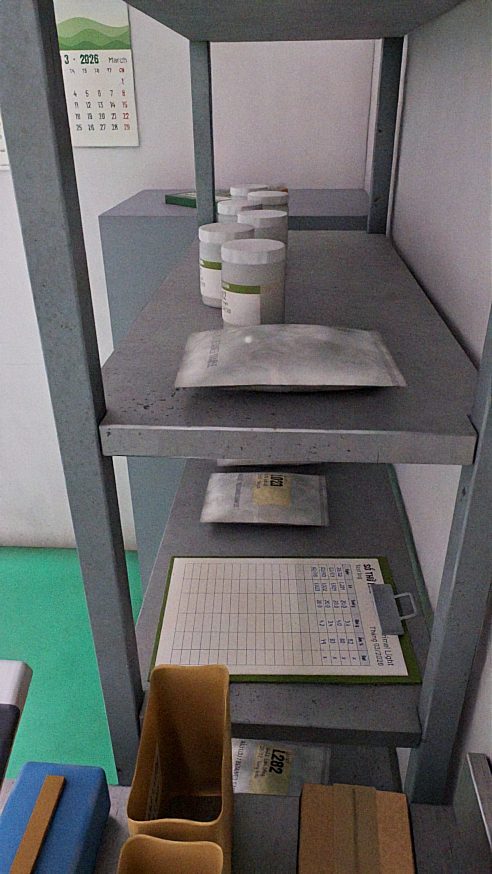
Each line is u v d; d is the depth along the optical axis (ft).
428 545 2.839
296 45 5.247
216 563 2.964
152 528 5.752
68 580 7.496
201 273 2.623
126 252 4.560
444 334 2.314
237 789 3.160
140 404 1.799
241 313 2.262
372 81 5.313
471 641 1.956
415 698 2.307
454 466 2.433
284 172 5.723
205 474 3.712
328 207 4.680
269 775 3.205
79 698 6.004
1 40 1.265
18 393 7.007
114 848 1.977
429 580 2.804
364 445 1.658
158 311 2.608
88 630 6.779
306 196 5.239
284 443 1.672
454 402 1.789
